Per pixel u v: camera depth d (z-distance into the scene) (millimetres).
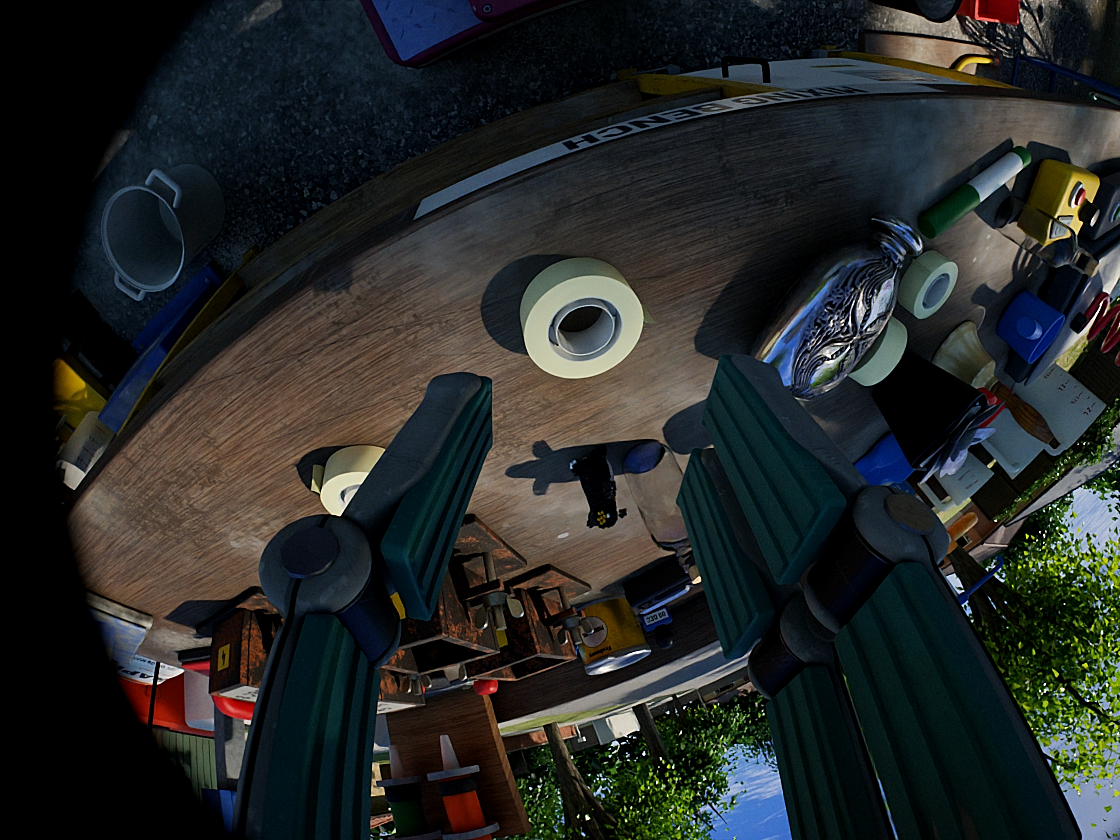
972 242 285
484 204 133
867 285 202
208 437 122
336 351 139
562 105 641
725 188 172
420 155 586
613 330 179
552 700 585
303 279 124
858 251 202
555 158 136
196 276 506
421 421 60
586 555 373
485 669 302
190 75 269
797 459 56
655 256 183
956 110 181
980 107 184
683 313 215
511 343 182
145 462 101
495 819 410
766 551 59
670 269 192
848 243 215
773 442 62
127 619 120
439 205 129
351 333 138
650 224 170
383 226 135
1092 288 387
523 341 184
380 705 290
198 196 389
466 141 610
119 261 285
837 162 183
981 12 816
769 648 61
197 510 137
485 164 391
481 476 235
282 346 123
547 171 135
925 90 172
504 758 494
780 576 55
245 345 112
